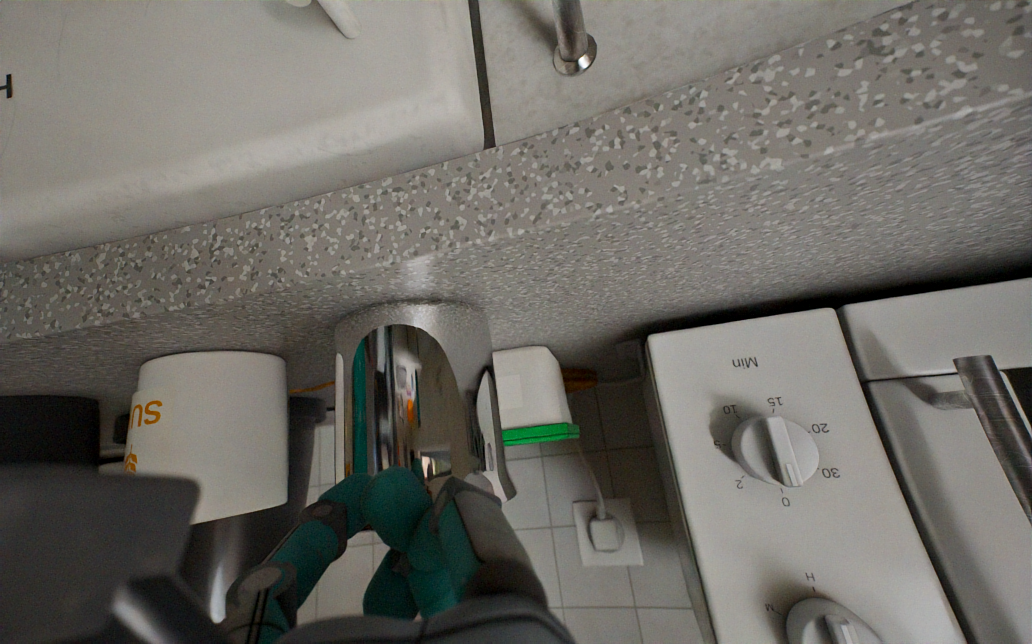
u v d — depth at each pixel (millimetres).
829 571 303
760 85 179
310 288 228
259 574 159
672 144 183
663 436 373
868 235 251
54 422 376
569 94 245
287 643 96
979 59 163
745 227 219
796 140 172
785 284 321
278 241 228
